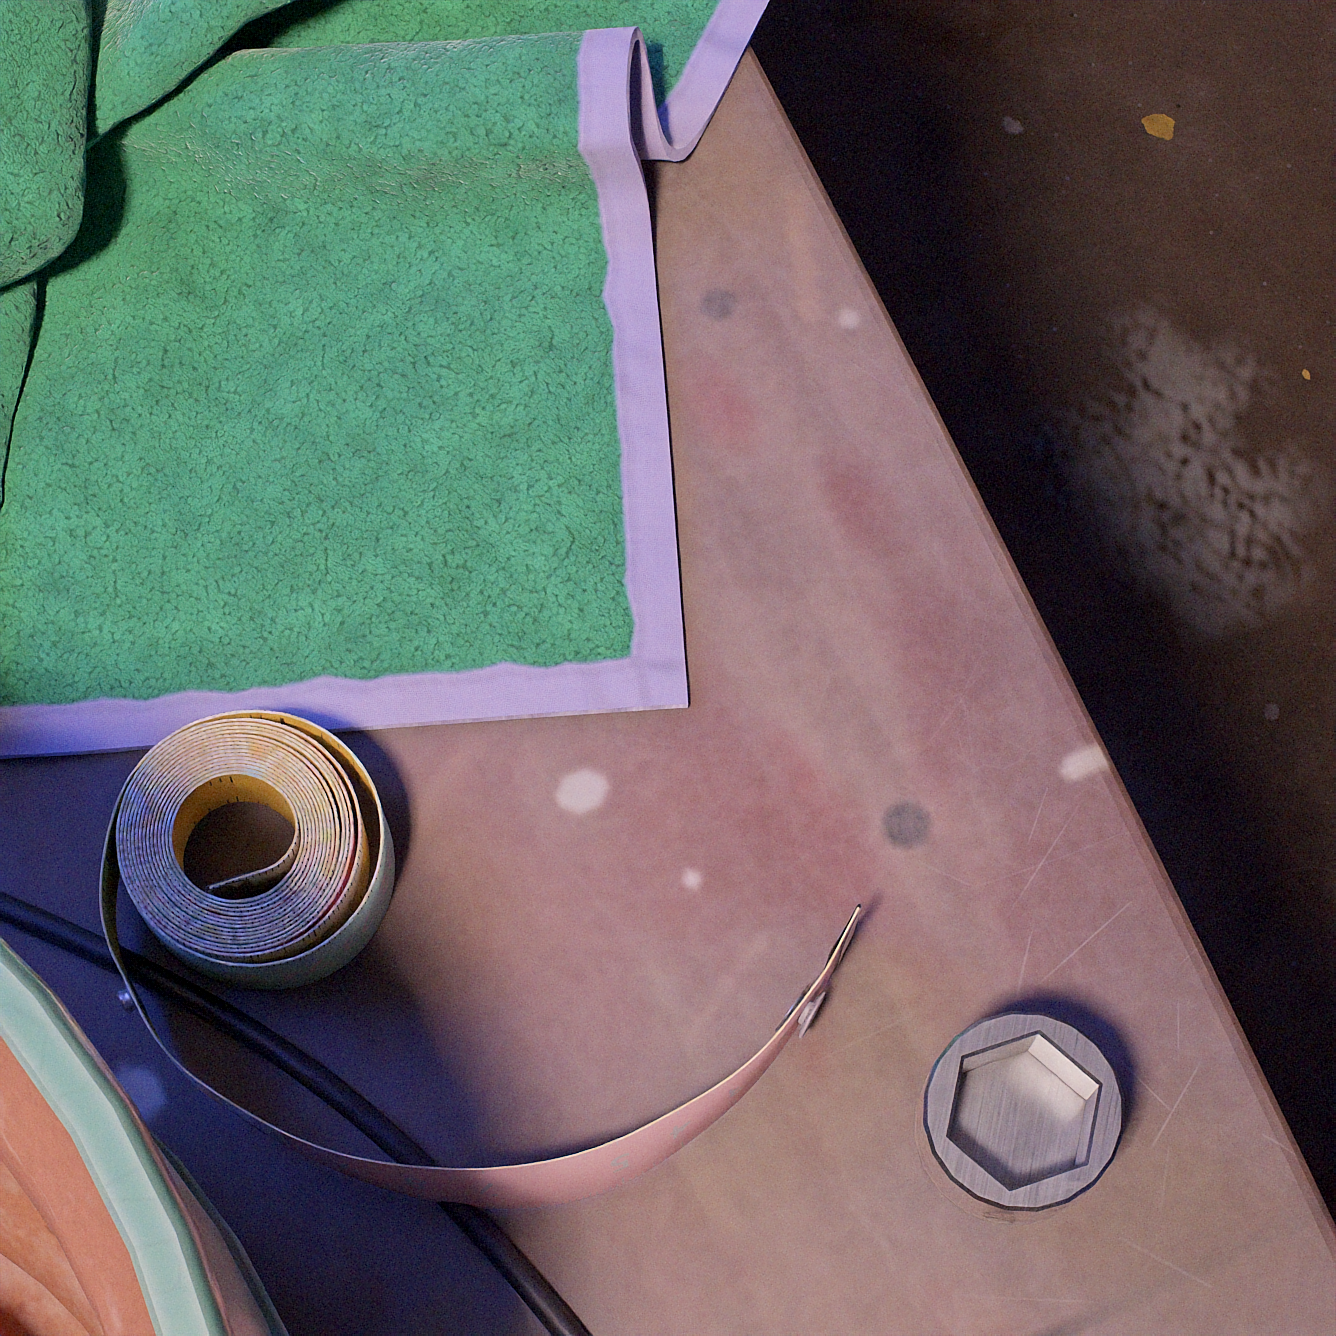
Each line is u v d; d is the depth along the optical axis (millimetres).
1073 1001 427
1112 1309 412
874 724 441
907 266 1435
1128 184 1450
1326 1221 416
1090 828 436
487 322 458
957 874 433
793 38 1478
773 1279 414
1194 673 1366
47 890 433
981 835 435
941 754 439
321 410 455
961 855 434
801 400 458
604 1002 427
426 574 446
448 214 461
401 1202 417
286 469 451
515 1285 410
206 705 439
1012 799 437
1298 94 1468
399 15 477
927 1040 425
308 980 425
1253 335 1423
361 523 449
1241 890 1331
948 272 1434
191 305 459
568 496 450
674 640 443
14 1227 399
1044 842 435
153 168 465
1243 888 1331
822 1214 417
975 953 429
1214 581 1381
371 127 447
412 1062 424
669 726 441
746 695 443
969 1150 404
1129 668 1366
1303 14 1484
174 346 456
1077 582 1380
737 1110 422
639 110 458
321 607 444
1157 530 1389
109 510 448
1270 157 1456
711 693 443
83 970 429
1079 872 433
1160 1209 417
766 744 440
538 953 430
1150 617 1375
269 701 439
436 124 446
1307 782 1348
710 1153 420
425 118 446
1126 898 432
